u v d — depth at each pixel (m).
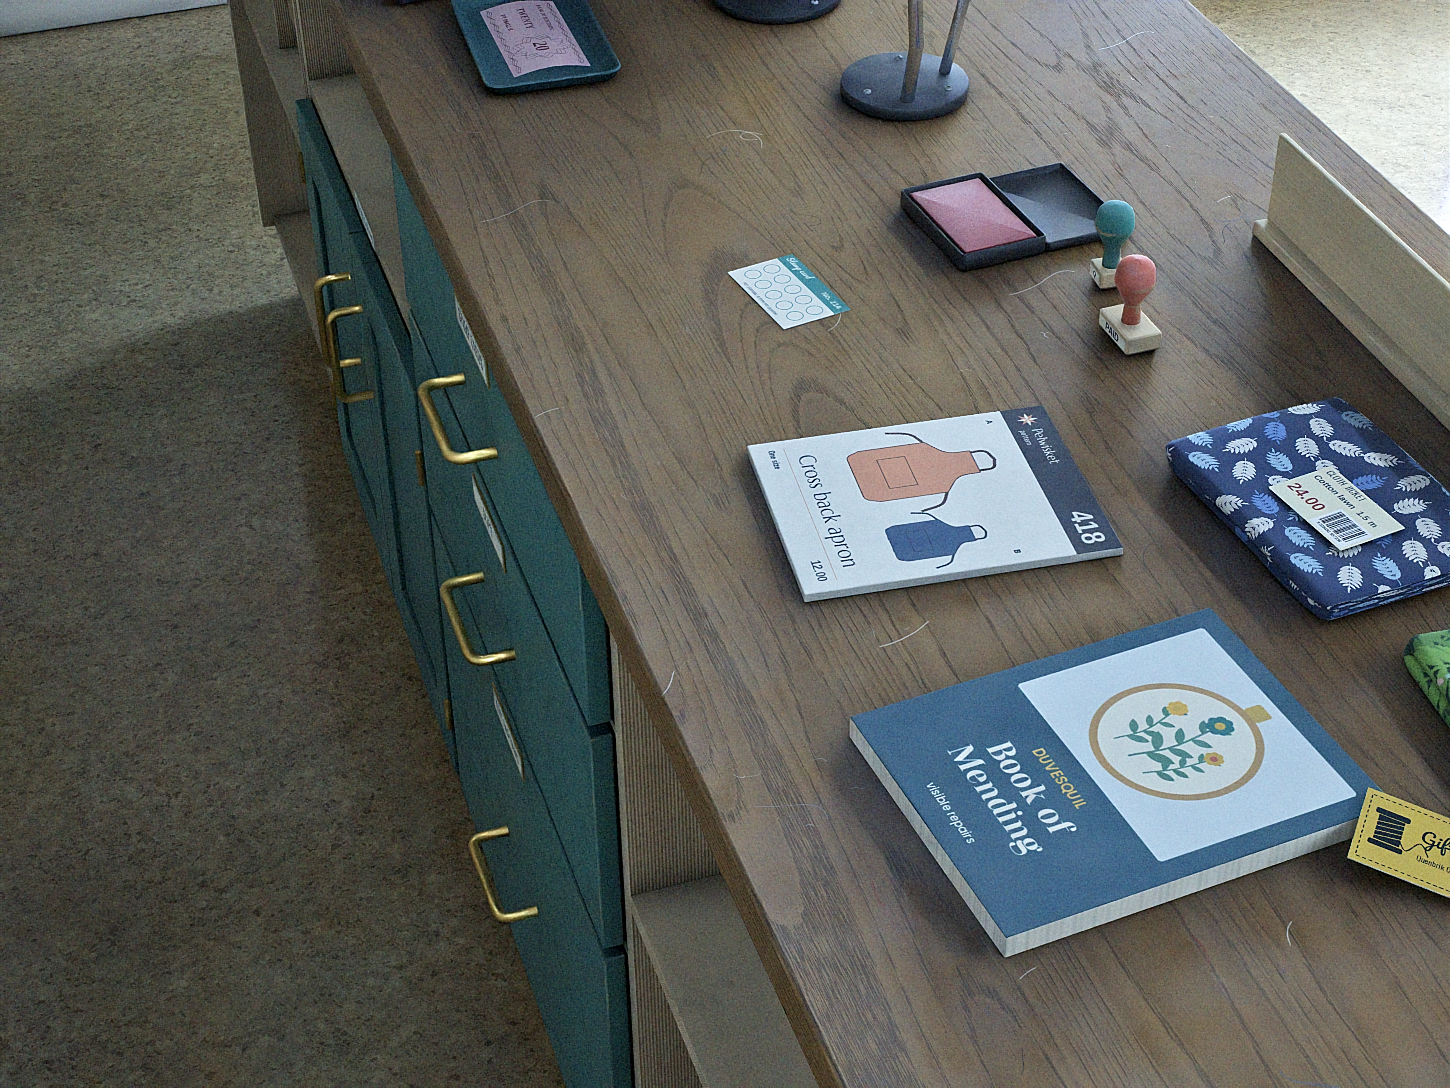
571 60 2.085
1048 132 1.986
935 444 1.625
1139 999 1.243
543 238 1.861
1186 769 1.356
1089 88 2.047
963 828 1.321
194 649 2.949
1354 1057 1.211
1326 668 1.447
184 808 2.728
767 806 1.360
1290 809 1.329
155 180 3.881
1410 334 1.682
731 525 1.568
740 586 1.517
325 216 2.759
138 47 4.264
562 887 2.012
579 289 1.801
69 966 2.540
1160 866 1.296
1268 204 1.887
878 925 1.286
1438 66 4.139
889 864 1.322
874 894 1.304
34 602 3.026
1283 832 1.315
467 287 1.811
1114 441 1.637
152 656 2.940
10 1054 2.447
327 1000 2.498
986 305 1.776
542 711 1.921
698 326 1.758
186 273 3.652
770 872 1.319
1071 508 1.566
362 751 2.799
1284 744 1.371
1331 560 1.495
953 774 1.355
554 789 1.944
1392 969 1.257
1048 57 2.094
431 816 2.712
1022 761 1.363
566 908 2.014
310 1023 2.474
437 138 1.992
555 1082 2.409
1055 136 1.980
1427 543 1.508
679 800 1.774
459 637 2.016
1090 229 1.855
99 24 4.340
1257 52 4.190
